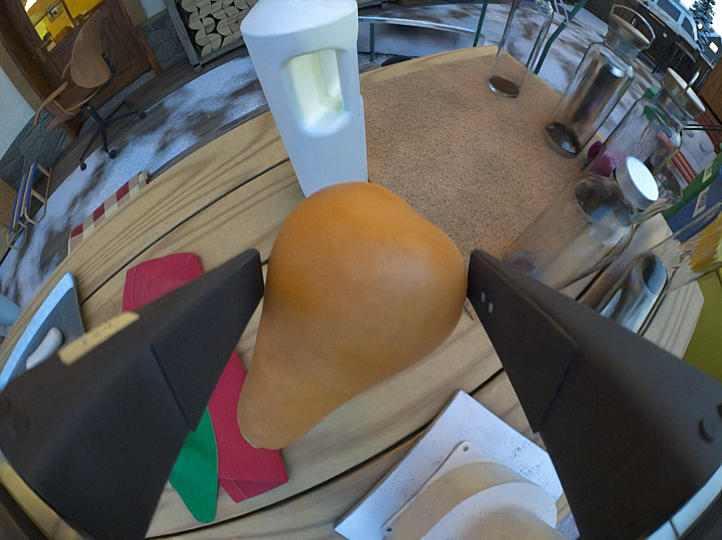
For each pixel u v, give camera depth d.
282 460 0.257
